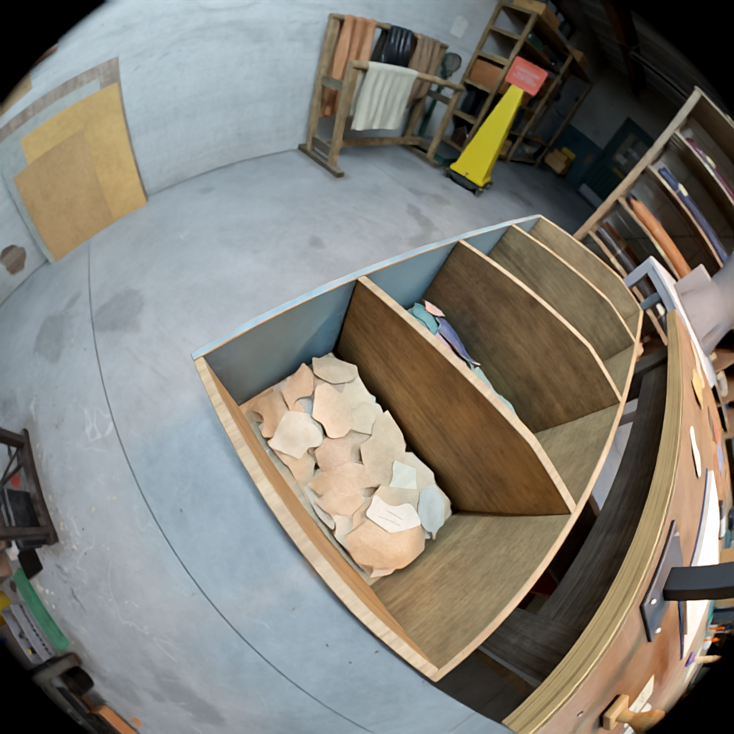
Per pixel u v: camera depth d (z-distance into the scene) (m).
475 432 0.302
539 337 0.391
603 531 0.242
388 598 0.304
